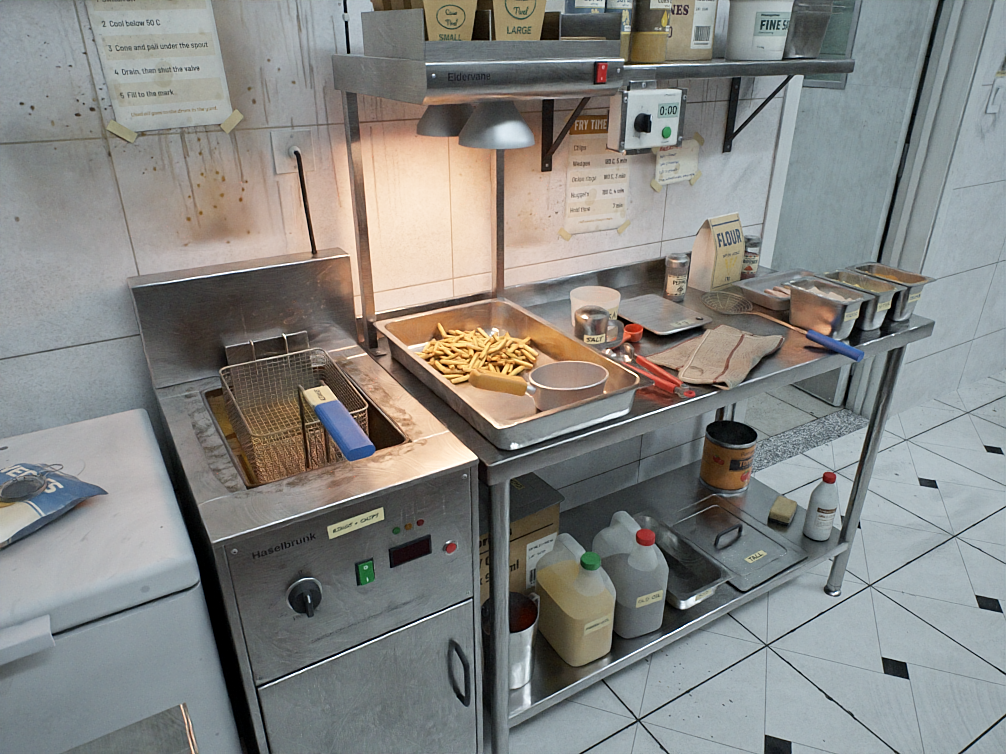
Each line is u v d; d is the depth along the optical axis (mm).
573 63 1121
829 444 2859
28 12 1095
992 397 3232
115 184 1242
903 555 2252
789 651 1901
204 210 1332
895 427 2984
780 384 1467
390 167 1488
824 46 2961
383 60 1115
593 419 1236
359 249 1442
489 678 1558
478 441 1199
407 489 1070
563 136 1603
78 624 910
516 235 1715
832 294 1636
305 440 1157
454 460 1108
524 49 1078
